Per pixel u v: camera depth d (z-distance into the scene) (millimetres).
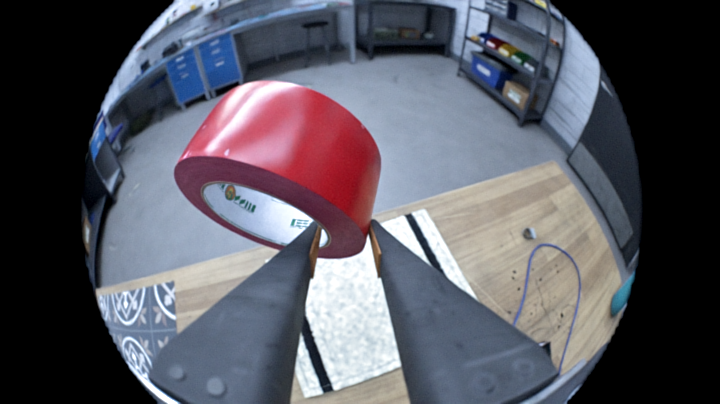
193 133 1928
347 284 369
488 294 353
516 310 331
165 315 316
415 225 430
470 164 1584
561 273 359
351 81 2323
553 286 346
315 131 96
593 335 258
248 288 65
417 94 2155
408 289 69
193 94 2155
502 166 1582
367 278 374
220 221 155
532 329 306
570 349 262
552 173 520
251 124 87
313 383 278
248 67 2775
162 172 1628
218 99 2312
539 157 1669
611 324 244
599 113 1059
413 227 427
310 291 362
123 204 1433
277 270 78
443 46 2870
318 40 2835
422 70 2549
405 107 1999
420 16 2852
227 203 149
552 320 308
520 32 1619
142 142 2002
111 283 979
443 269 379
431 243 408
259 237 165
